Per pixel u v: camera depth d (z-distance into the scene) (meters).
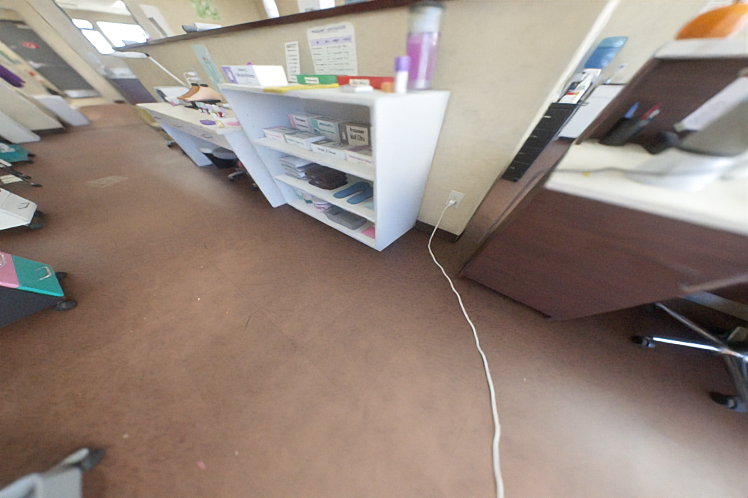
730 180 0.456
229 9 4.645
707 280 0.419
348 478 0.520
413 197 1.011
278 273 1.039
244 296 0.931
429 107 0.635
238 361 0.724
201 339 0.782
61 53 4.749
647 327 0.840
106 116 4.250
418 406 0.633
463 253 1.169
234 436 0.577
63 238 1.229
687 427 0.603
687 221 0.373
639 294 0.524
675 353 0.763
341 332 0.809
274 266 1.075
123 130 3.333
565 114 1.365
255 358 0.732
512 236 0.625
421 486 0.511
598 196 0.423
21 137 2.704
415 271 1.060
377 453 0.554
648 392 0.668
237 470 0.528
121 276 1.012
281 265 1.081
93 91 7.008
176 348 0.755
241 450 0.556
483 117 0.667
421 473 0.528
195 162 2.124
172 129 1.842
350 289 0.968
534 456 0.553
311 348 0.761
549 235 0.551
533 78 0.536
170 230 1.302
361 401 0.641
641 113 0.634
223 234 1.277
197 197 1.638
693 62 0.527
